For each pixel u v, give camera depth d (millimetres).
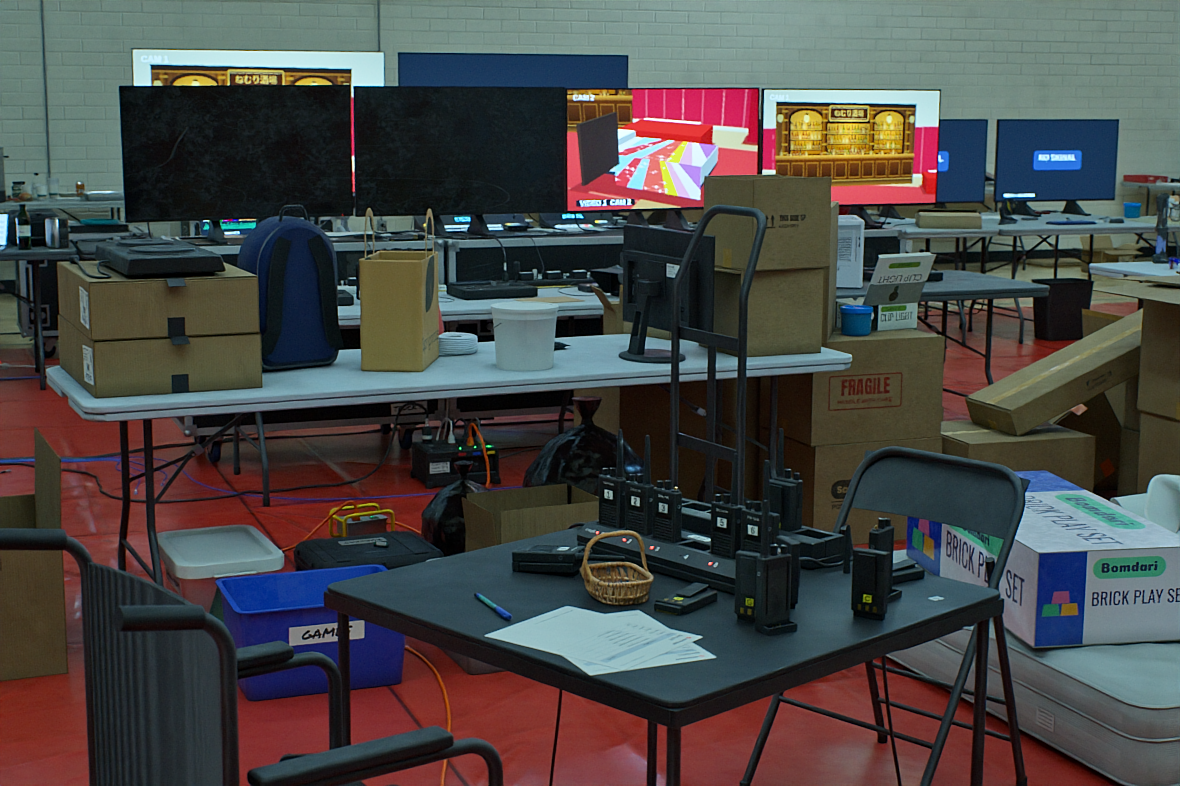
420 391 5169
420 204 7888
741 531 3157
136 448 7932
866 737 4445
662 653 2806
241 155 7576
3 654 4813
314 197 7713
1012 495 3967
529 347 5423
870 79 16070
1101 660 4271
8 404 9004
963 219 11111
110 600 2570
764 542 2897
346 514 6731
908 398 6321
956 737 4448
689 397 6460
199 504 6877
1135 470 6822
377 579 3222
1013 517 3925
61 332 5390
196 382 5018
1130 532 4507
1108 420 6967
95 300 4870
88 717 2642
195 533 5382
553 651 2813
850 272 7726
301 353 5411
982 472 4058
